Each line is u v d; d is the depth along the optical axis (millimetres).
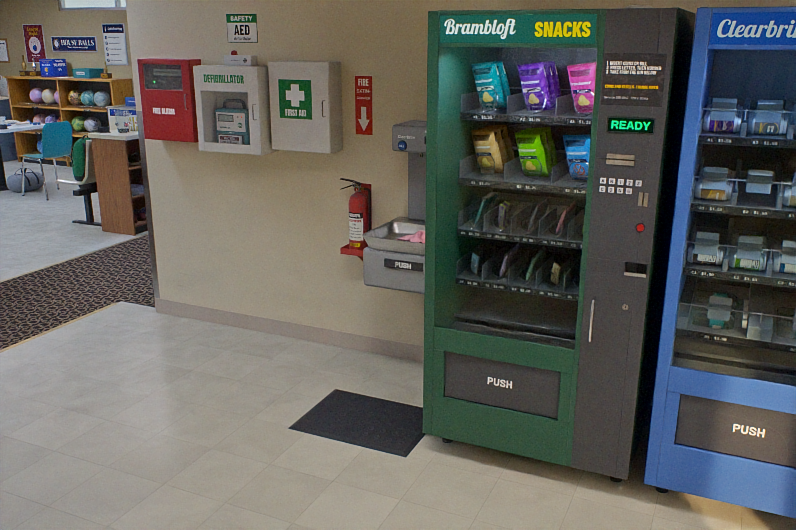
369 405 3682
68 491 3002
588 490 3017
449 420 3176
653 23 2442
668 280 2642
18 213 7668
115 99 9750
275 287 4486
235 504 2922
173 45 4326
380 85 3857
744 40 2347
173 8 4258
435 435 3225
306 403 3724
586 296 2781
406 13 3698
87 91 10036
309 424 3501
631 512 2878
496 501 2944
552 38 2586
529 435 3036
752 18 2322
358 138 3991
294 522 2814
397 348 4237
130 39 4442
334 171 4105
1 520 2822
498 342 2982
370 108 3912
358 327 4314
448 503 2931
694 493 2811
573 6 3367
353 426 3484
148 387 3890
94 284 5492
